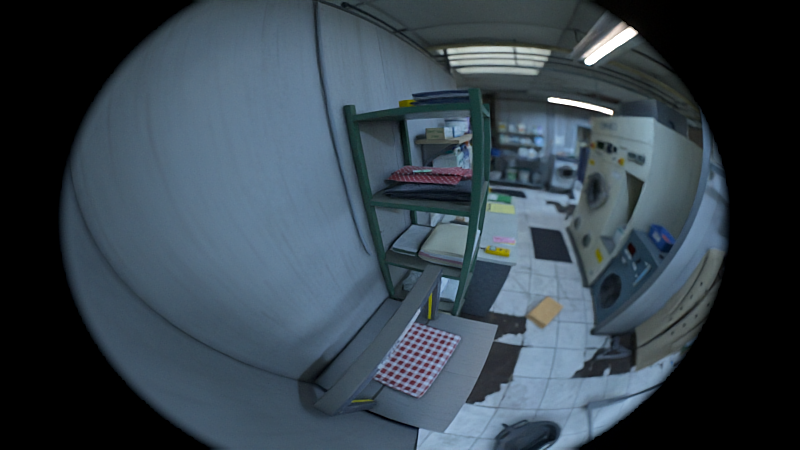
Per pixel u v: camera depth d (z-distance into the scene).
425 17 0.633
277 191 0.381
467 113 0.435
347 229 0.615
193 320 0.211
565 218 2.662
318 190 0.483
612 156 1.128
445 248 0.726
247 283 0.338
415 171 0.666
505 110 3.628
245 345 0.310
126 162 0.092
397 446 0.128
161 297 0.161
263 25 0.149
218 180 0.261
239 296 0.319
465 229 0.832
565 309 1.260
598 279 1.242
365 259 0.735
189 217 0.223
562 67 1.083
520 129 3.630
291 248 0.440
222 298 0.282
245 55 0.182
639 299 0.533
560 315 1.222
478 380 0.889
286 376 0.407
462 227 0.849
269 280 0.390
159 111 0.111
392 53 0.565
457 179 0.572
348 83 0.452
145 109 0.083
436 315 0.788
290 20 0.185
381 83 0.577
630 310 0.596
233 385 0.143
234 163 0.280
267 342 0.371
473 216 0.499
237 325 0.304
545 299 1.370
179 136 0.168
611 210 1.216
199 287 0.239
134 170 0.112
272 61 0.241
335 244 0.578
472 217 0.502
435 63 0.963
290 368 0.429
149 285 0.143
